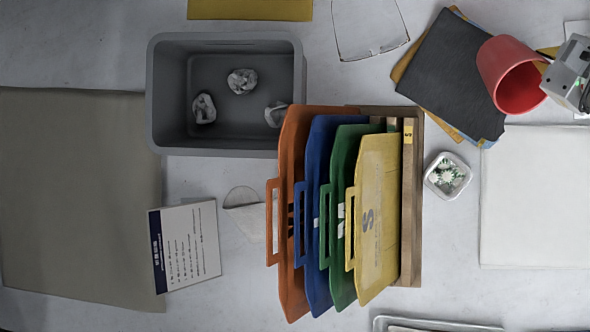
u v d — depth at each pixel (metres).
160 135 1.330
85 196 1.430
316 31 1.444
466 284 1.432
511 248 1.420
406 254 1.334
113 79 1.442
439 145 1.439
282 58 1.439
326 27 1.445
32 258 1.425
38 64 1.443
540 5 1.446
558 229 1.421
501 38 1.220
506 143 1.425
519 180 1.424
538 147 1.425
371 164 1.168
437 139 1.439
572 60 1.042
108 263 1.426
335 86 1.442
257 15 1.443
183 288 1.302
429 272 1.433
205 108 1.413
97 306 1.430
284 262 1.043
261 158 1.299
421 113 1.428
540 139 1.426
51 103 1.433
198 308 1.430
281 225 1.034
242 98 1.437
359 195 1.105
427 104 1.401
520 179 1.424
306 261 1.046
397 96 1.441
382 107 1.429
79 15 1.445
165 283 1.251
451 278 1.432
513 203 1.422
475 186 1.437
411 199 1.337
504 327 1.430
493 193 1.423
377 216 1.207
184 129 1.424
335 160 1.086
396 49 1.444
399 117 1.382
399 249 1.362
